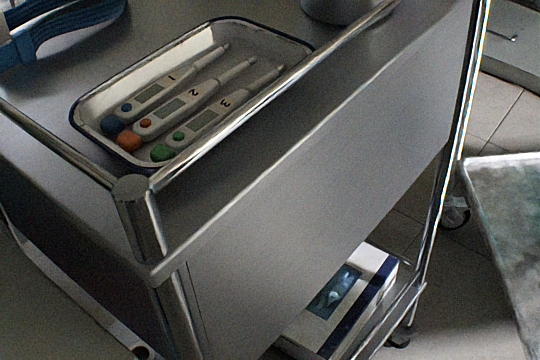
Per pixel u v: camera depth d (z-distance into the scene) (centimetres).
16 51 49.8
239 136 41.6
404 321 111.5
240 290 46.2
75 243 52.5
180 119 42.3
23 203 58.4
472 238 140.6
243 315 48.8
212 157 40.2
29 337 44.0
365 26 43.0
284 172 43.5
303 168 45.7
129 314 54.8
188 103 42.6
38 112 45.5
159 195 37.9
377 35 50.4
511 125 170.3
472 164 125.2
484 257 136.1
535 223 112.0
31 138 43.2
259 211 43.0
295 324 91.3
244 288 46.6
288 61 46.9
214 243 39.9
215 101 44.4
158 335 52.1
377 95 51.1
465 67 68.6
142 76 45.3
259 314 51.4
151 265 33.9
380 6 44.4
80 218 36.9
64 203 37.9
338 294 93.9
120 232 35.8
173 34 52.6
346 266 99.4
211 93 44.1
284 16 53.7
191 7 56.2
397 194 68.5
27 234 67.2
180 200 37.5
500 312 124.7
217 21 49.4
